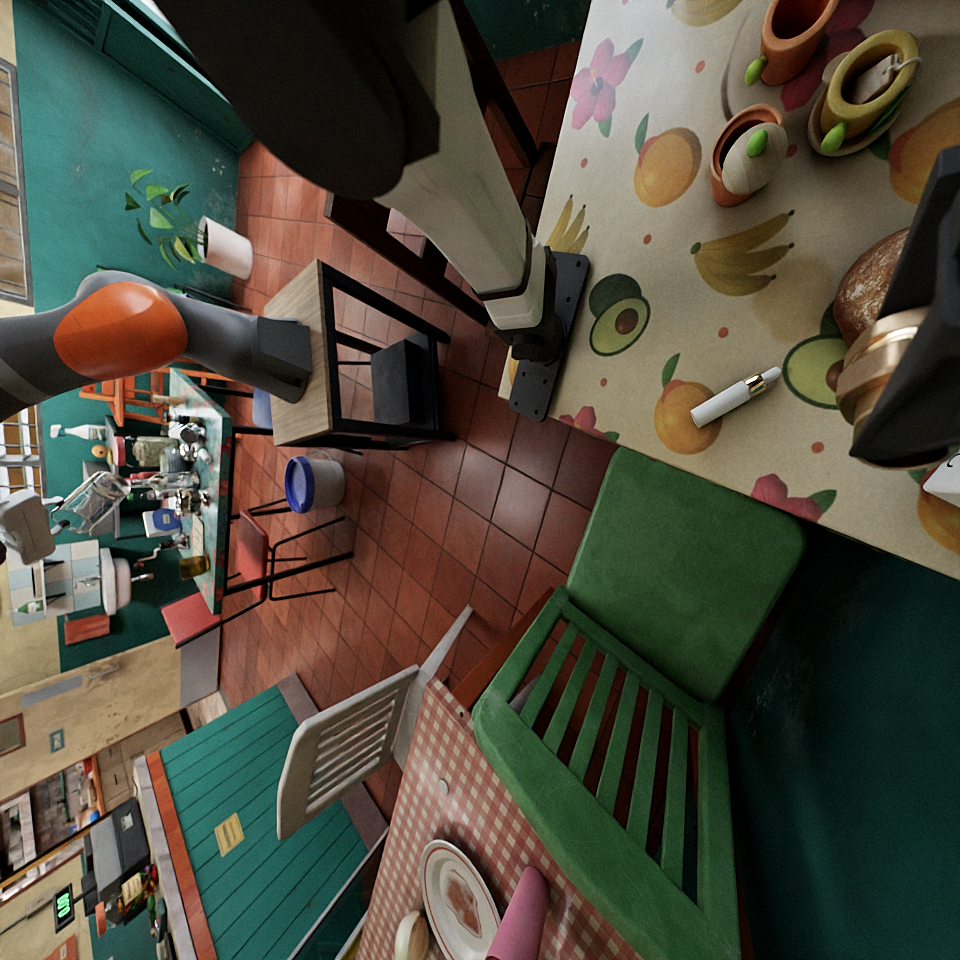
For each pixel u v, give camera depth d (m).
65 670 2.832
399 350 1.348
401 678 1.078
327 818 1.893
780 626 0.867
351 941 1.036
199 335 0.823
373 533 1.915
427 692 0.639
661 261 0.374
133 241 2.391
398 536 1.787
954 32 0.253
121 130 2.197
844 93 0.275
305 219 2.168
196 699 3.540
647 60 0.371
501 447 1.373
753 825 0.678
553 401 0.458
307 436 1.020
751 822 0.687
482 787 0.570
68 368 0.640
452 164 0.148
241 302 2.835
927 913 0.353
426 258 0.667
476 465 1.454
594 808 0.435
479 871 0.584
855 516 0.296
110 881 1.526
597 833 0.414
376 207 0.558
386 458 1.812
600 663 1.177
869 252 0.262
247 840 1.706
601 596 0.744
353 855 1.798
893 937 0.374
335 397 0.966
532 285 0.275
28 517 0.841
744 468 0.340
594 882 0.376
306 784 0.922
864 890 0.423
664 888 0.387
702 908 0.388
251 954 1.417
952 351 0.098
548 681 0.586
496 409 1.378
